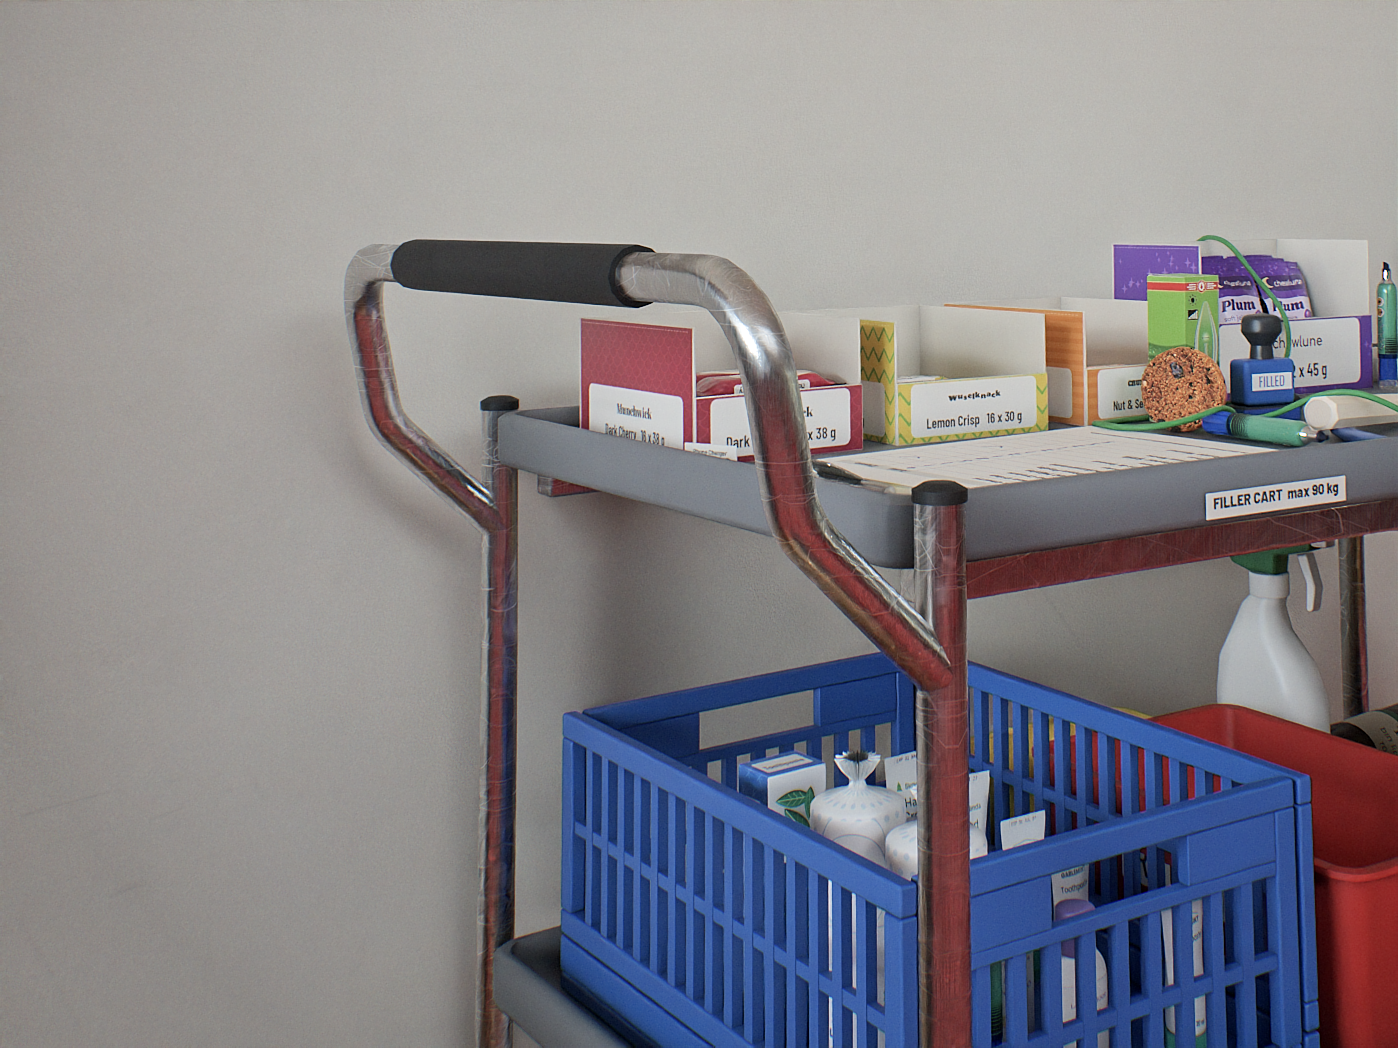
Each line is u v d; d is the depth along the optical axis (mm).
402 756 1334
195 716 1255
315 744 1299
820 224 1546
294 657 1291
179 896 1249
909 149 1601
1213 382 1281
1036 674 1675
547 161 1403
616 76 1438
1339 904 1122
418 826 1341
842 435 1205
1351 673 1796
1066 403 1341
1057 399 1348
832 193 1553
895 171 1592
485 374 1372
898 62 1596
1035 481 926
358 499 1317
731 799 1068
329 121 1309
